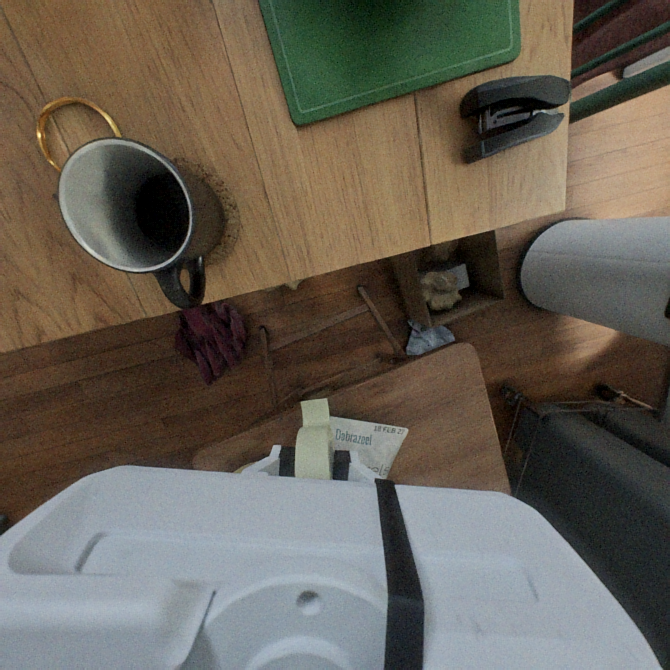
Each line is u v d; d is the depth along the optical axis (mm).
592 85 943
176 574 86
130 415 1136
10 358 1018
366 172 276
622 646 74
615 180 1049
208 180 259
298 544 98
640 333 780
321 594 71
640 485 796
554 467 1031
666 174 1062
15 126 237
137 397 1115
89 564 87
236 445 451
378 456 436
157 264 200
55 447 1145
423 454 497
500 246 1081
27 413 1088
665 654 713
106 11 221
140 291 288
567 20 255
